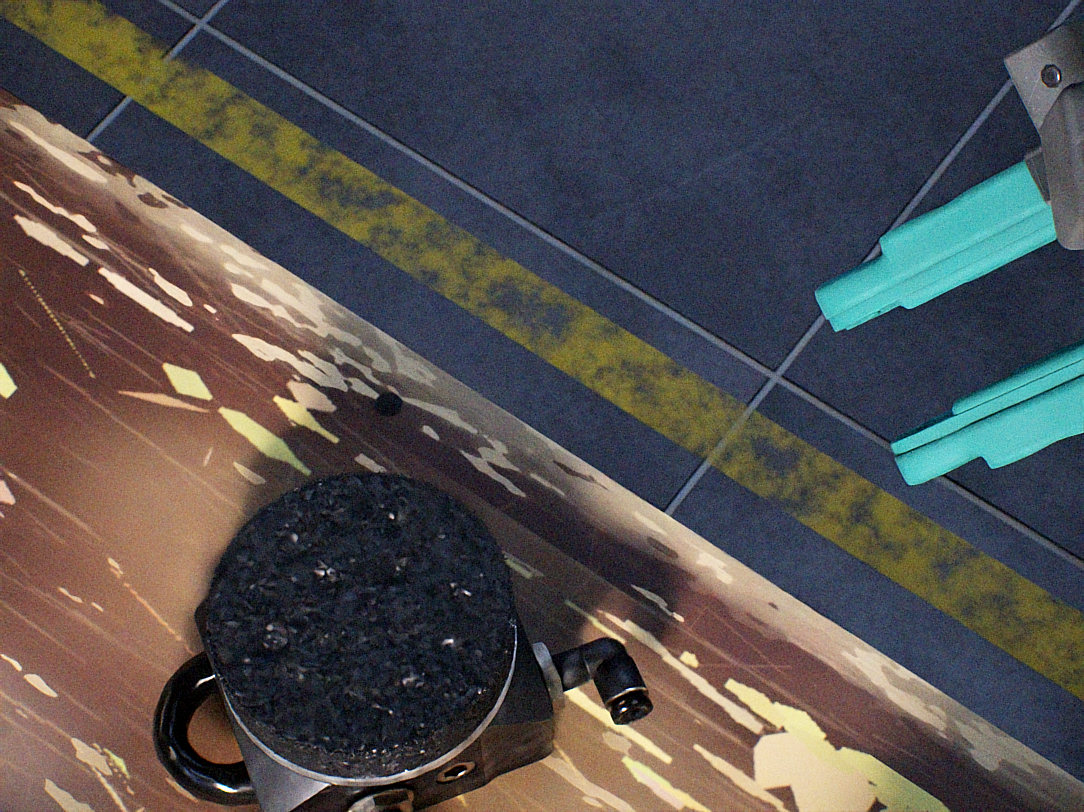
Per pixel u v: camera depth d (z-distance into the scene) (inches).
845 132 73.38
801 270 71.31
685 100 74.08
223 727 32.19
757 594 32.78
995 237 21.91
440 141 73.71
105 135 74.19
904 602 66.60
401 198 72.86
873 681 32.18
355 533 30.42
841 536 67.52
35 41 75.80
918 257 22.47
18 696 32.48
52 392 34.49
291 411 34.23
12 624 32.94
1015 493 67.92
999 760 31.65
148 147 73.95
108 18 76.10
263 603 30.09
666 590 32.85
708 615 32.67
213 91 74.72
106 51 75.50
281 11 76.03
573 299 71.13
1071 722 64.93
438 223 72.43
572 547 33.17
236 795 30.79
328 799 30.41
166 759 30.95
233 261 35.35
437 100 74.37
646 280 71.33
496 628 29.81
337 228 72.41
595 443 69.03
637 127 73.70
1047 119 17.72
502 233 72.20
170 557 33.30
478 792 31.68
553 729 32.03
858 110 73.71
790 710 32.03
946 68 74.27
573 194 72.72
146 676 32.54
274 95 74.65
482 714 29.89
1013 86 73.89
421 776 30.69
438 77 74.74
